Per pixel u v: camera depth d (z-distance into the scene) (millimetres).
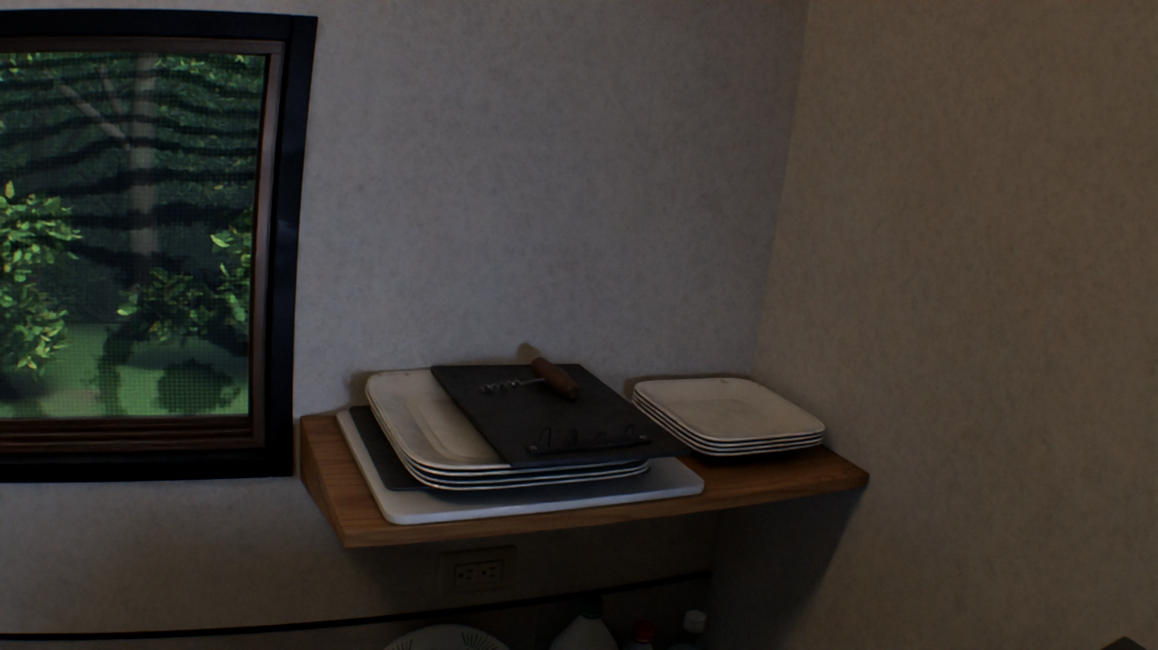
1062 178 789
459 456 875
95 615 967
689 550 1353
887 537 1027
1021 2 812
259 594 1061
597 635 1223
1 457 869
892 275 1024
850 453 1094
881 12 1012
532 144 1036
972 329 910
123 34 791
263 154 923
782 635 1209
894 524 1017
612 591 1295
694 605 1383
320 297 984
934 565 953
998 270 874
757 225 1214
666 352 1214
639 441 904
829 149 1120
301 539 1065
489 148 1015
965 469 917
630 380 1202
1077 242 776
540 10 986
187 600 1019
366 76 926
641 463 922
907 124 988
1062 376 797
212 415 1053
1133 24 686
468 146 1004
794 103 1178
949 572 931
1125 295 725
